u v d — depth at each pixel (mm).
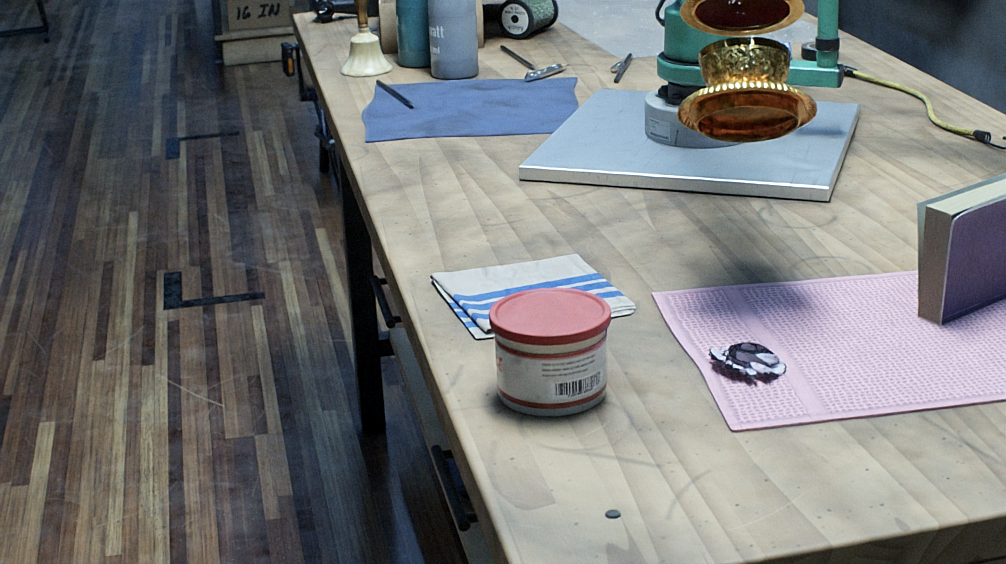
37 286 3872
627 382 1257
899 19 4569
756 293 1418
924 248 1322
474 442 1168
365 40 2287
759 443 1146
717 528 1033
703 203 1674
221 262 3980
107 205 4481
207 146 5024
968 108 2010
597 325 1185
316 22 2694
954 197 1326
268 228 4217
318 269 3901
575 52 2382
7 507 2784
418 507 2747
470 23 2219
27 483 2871
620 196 1708
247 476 2878
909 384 1222
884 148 1847
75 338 3538
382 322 3559
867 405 1190
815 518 1038
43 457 2972
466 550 2190
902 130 1919
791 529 1026
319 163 4654
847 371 1251
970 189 1359
